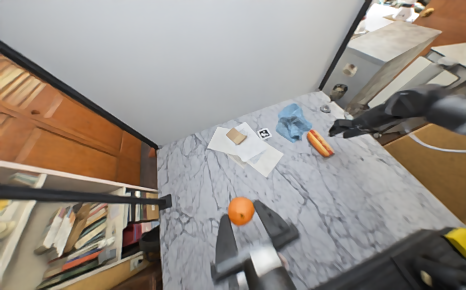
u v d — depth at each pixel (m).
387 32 0.673
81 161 0.985
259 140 0.624
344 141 0.566
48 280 0.562
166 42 0.324
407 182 0.447
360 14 0.421
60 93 1.006
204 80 0.459
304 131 0.613
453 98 0.183
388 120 0.272
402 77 1.038
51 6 0.210
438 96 0.195
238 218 0.224
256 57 0.452
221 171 0.571
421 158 0.706
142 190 1.215
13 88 0.734
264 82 0.567
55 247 0.581
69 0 0.212
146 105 0.456
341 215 0.428
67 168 0.875
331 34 0.467
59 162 0.842
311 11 0.376
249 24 0.355
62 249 0.596
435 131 0.616
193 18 0.302
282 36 0.416
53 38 0.241
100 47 0.282
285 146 0.592
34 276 0.552
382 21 1.464
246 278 0.145
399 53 0.562
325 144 0.518
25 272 0.533
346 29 0.469
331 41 0.494
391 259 0.326
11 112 0.692
